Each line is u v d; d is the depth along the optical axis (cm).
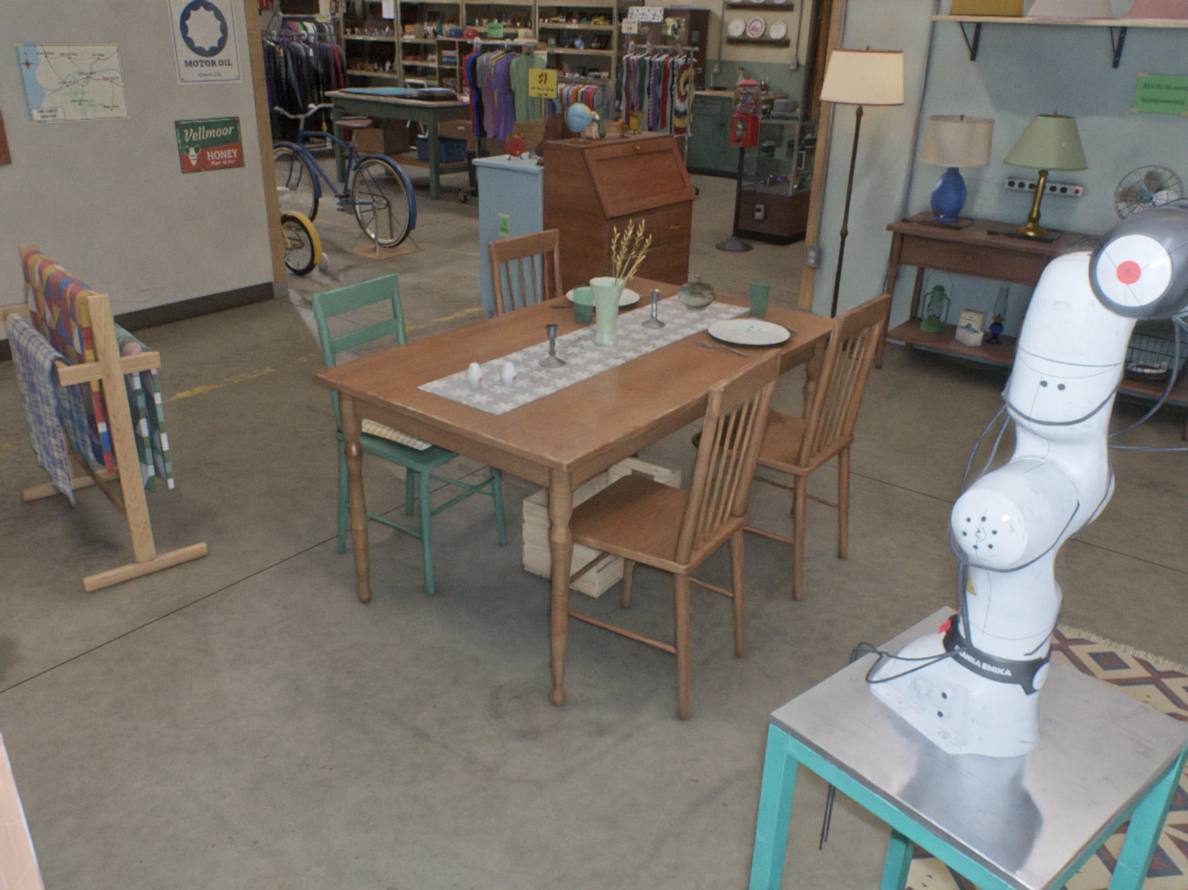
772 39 1068.9
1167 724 133.4
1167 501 385.3
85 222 509.6
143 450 311.7
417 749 245.5
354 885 207.2
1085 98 466.6
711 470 237.6
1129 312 96.1
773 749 134.7
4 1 453.7
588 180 491.6
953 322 538.5
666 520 263.5
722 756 246.2
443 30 1351.7
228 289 586.4
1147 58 446.7
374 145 993.3
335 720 254.6
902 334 515.2
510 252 357.5
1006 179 495.8
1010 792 120.8
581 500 344.2
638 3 1156.9
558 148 496.8
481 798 230.9
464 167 959.5
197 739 246.7
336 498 368.5
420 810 226.9
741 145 744.0
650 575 324.3
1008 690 124.0
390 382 268.7
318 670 273.4
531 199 515.5
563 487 234.2
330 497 369.2
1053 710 135.4
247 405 450.6
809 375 339.6
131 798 227.9
